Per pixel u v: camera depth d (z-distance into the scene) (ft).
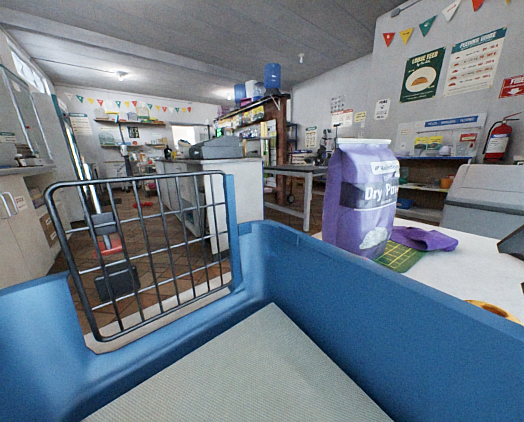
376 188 1.158
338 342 0.681
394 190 1.282
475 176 3.720
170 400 0.545
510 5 6.326
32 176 6.439
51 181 6.734
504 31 6.507
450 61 7.638
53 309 0.581
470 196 3.611
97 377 0.650
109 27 9.444
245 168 5.373
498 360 0.383
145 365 0.720
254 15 8.929
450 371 0.442
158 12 8.573
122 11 8.449
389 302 0.543
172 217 9.647
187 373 0.612
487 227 3.474
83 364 0.627
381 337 0.563
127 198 14.552
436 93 8.138
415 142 8.734
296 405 0.526
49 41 10.429
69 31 9.234
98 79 15.574
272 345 0.694
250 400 0.540
